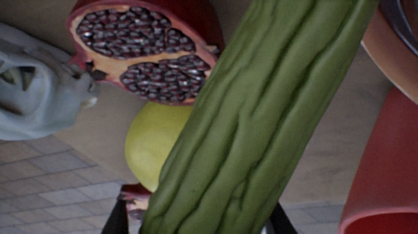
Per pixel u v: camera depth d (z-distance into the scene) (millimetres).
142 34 389
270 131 206
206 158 214
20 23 497
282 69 197
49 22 488
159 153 482
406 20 277
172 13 369
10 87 495
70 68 507
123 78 433
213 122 211
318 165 578
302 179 606
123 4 371
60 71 501
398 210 386
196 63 402
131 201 605
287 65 197
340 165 570
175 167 224
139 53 405
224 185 215
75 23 395
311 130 215
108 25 389
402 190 391
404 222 473
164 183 228
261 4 201
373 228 463
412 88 310
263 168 212
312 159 571
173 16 370
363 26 199
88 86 509
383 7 282
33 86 496
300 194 632
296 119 206
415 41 295
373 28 286
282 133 207
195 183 218
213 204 218
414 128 414
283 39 194
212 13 398
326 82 202
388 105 447
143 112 498
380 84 464
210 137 212
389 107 443
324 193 619
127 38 395
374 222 464
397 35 294
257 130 206
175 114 480
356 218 408
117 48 405
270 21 197
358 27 196
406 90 309
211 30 389
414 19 265
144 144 487
